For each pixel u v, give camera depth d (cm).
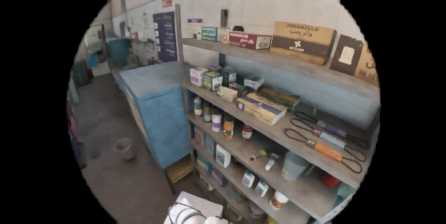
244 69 106.9
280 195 76.2
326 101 73.2
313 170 75.0
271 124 60.7
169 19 155.4
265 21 81.5
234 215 135.9
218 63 125.3
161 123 109.2
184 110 120.8
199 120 110.3
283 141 54.9
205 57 135.5
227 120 85.4
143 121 102.3
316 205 57.8
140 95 88.5
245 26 92.6
